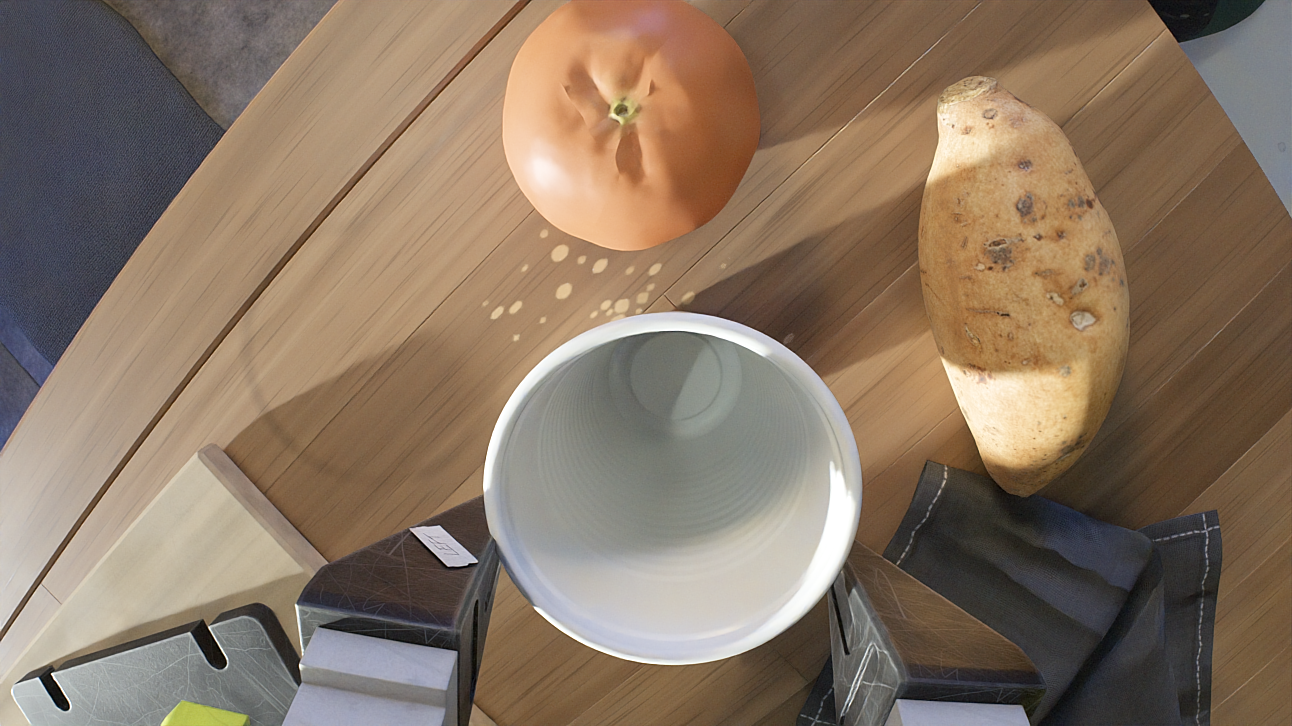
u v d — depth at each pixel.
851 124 0.228
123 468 0.263
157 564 0.255
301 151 0.234
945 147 0.202
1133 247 0.233
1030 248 0.189
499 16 0.223
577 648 0.271
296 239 0.240
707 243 0.237
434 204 0.237
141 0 1.060
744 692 0.274
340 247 0.241
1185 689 0.269
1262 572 0.259
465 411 0.252
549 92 0.181
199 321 0.248
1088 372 0.192
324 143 0.233
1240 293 0.235
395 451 0.256
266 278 0.244
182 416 0.256
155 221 1.133
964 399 0.218
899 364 0.244
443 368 0.249
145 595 0.258
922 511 0.248
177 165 1.109
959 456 0.251
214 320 0.247
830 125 0.228
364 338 0.247
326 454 0.257
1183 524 0.252
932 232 0.207
